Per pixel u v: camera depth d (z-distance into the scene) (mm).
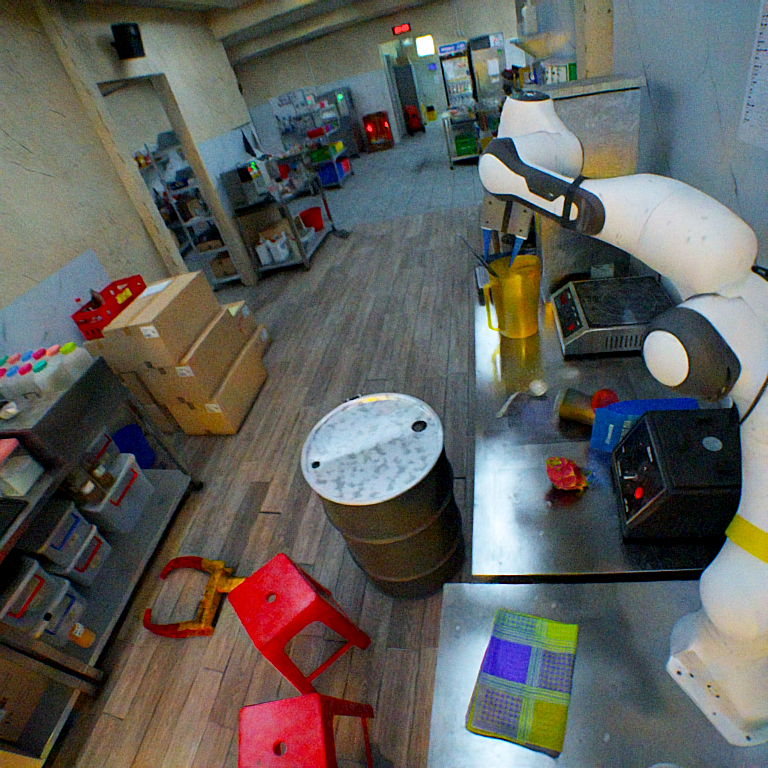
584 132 1182
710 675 567
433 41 8135
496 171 609
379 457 1342
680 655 624
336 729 1336
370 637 1574
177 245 6565
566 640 721
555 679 680
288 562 1425
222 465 2559
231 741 1364
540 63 2337
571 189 510
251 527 2141
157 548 2166
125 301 2542
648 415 866
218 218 4215
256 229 4781
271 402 2925
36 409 1586
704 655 576
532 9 2562
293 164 10154
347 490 1272
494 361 1425
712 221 402
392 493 1199
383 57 8797
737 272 403
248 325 3334
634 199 467
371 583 1745
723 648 537
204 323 2634
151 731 1436
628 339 1248
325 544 1964
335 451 1409
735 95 799
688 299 481
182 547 2136
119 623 1848
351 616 1660
